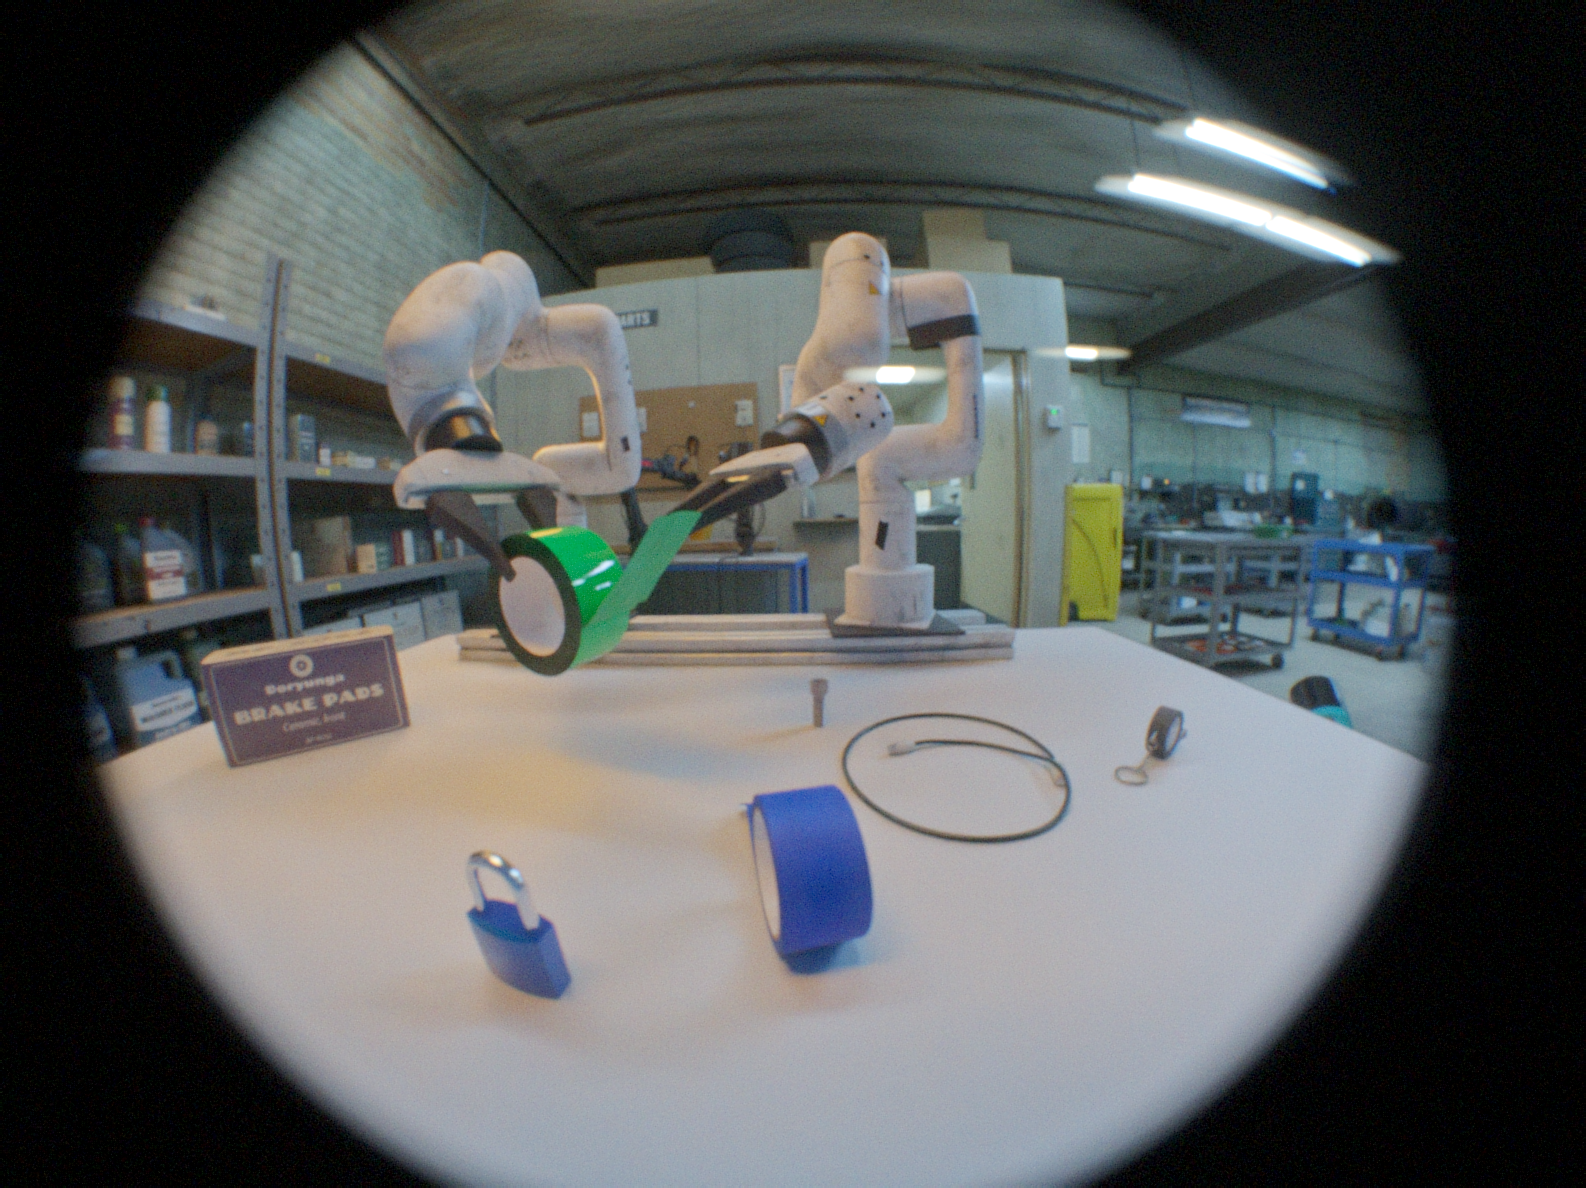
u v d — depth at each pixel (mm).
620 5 1403
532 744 390
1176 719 304
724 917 204
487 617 2716
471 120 2031
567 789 320
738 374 2595
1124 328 5069
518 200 2718
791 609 1652
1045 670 535
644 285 2542
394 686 398
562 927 192
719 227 2641
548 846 254
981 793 297
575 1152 91
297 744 330
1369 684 1733
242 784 267
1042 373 2472
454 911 193
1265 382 5010
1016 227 3453
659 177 2991
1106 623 3752
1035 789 293
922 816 279
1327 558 4989
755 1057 131
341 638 370
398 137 1548
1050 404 2497
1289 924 133
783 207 3449
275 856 202
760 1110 111
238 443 1090
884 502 610
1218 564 2093
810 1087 119
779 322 2534
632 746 392
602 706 483
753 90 2173
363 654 376
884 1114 106
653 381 2629
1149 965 142
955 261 2614
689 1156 94
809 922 158
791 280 2490
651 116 2326
